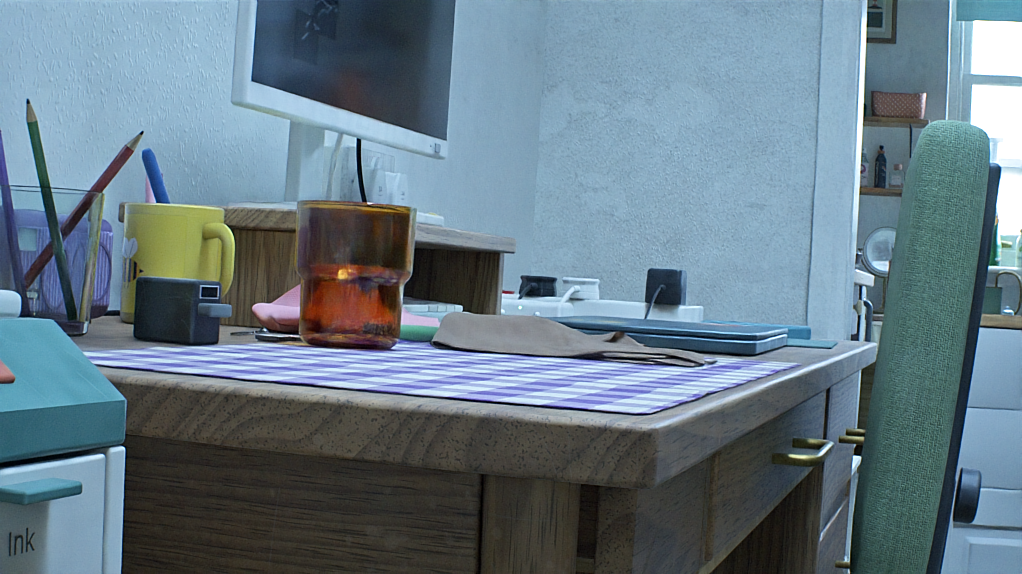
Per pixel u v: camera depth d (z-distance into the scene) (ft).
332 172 5.208
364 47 4.718
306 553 2.211
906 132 17.677
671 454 1.940
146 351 2.610
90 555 1.749
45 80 4.007
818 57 8.079
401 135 5.074
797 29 8.116
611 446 1.865
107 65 4.302
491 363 2.901
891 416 3.104
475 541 2.129
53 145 4.069
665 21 8.348
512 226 8.192
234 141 5.096
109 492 1.787
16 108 3.889
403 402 1.964
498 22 7.747
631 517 2.124
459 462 1.928
